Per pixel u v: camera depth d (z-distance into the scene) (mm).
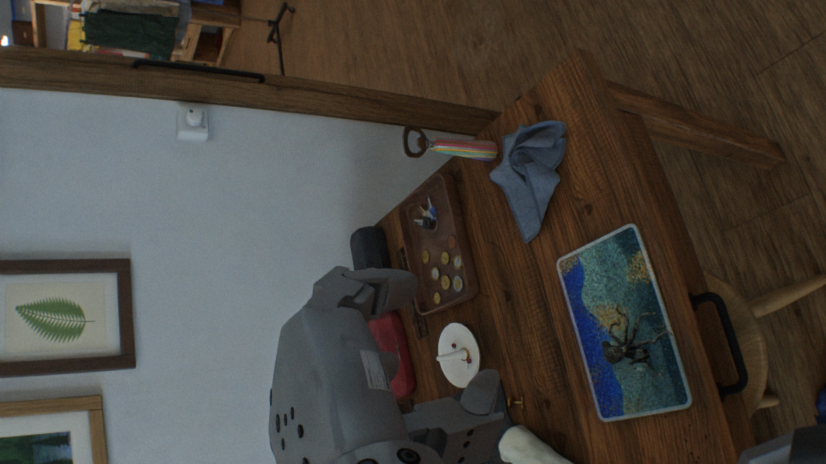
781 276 1027
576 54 615
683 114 763
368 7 2686
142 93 1003
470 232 798
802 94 975
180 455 804
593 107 596
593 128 598
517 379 709
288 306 1012
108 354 799
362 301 253
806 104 969
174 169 995
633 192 552
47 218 831
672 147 1263
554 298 653
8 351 716
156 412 811
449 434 205
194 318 908
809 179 972
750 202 1089
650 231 535
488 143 737
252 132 1122
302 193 1129
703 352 499
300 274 1052
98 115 950
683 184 1239
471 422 216
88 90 944
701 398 478
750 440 530
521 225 702
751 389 698
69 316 787
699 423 478
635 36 1342
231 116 1110
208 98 1081
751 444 528
